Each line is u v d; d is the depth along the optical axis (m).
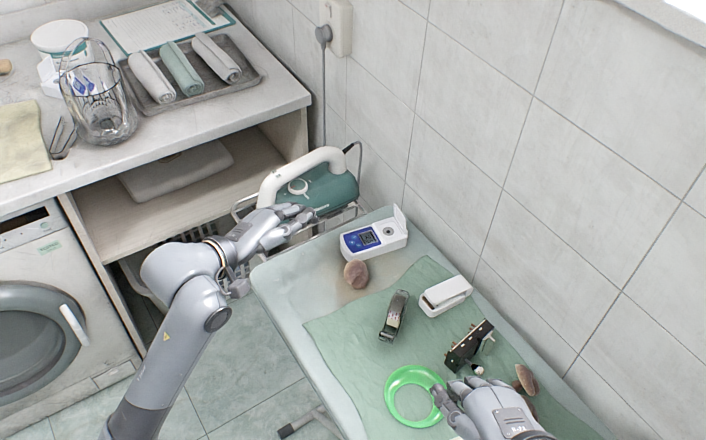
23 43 1.502
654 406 0.847
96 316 1.549
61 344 1.499
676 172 0.661
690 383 0.768
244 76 1.413
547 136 0.815
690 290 0.709
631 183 0.722
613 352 0.878
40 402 1.657
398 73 1.080
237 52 1.473
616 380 0.898
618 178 0.737
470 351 0.907
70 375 1.650
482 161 0.966
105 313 1.561
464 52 0.895
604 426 0.875
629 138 0.698
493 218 1.006
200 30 1.553
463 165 1.017
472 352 0.923
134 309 2.004
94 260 1.381
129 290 2.057
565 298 0.925
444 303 0.997
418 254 1.095
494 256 1.049
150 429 0.766
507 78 0.837
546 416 0.882
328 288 1.037
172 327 0.711
